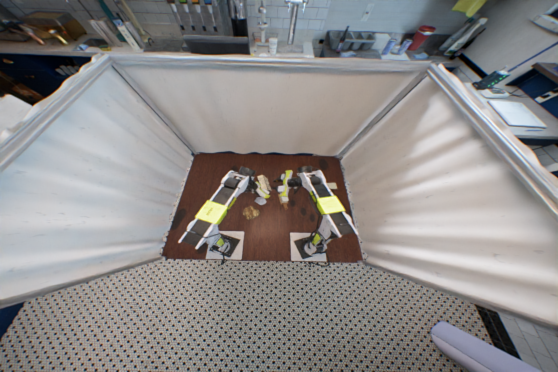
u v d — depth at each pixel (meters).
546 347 0.932
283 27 1.477
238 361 1.077
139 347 1.102
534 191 0.263
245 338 1.134
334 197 0.411
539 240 0.272
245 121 0.731
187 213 0.819
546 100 0.982
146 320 1.173
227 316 1.193
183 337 1.131
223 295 1.256
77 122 0.399
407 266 0.527
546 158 0.980
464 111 0.362
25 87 2.071
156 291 1.261
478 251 0.353
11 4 1.397
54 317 1.172
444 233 0.414
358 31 1.473
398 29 1.457
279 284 1.299
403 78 0.503
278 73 0.503
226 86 0.544
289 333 1.152
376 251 0.651
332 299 1.256
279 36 1.536
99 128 0.446
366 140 0.759
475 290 0.352
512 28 1.163
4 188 0.291
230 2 1.207
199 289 1.273
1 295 0.288
